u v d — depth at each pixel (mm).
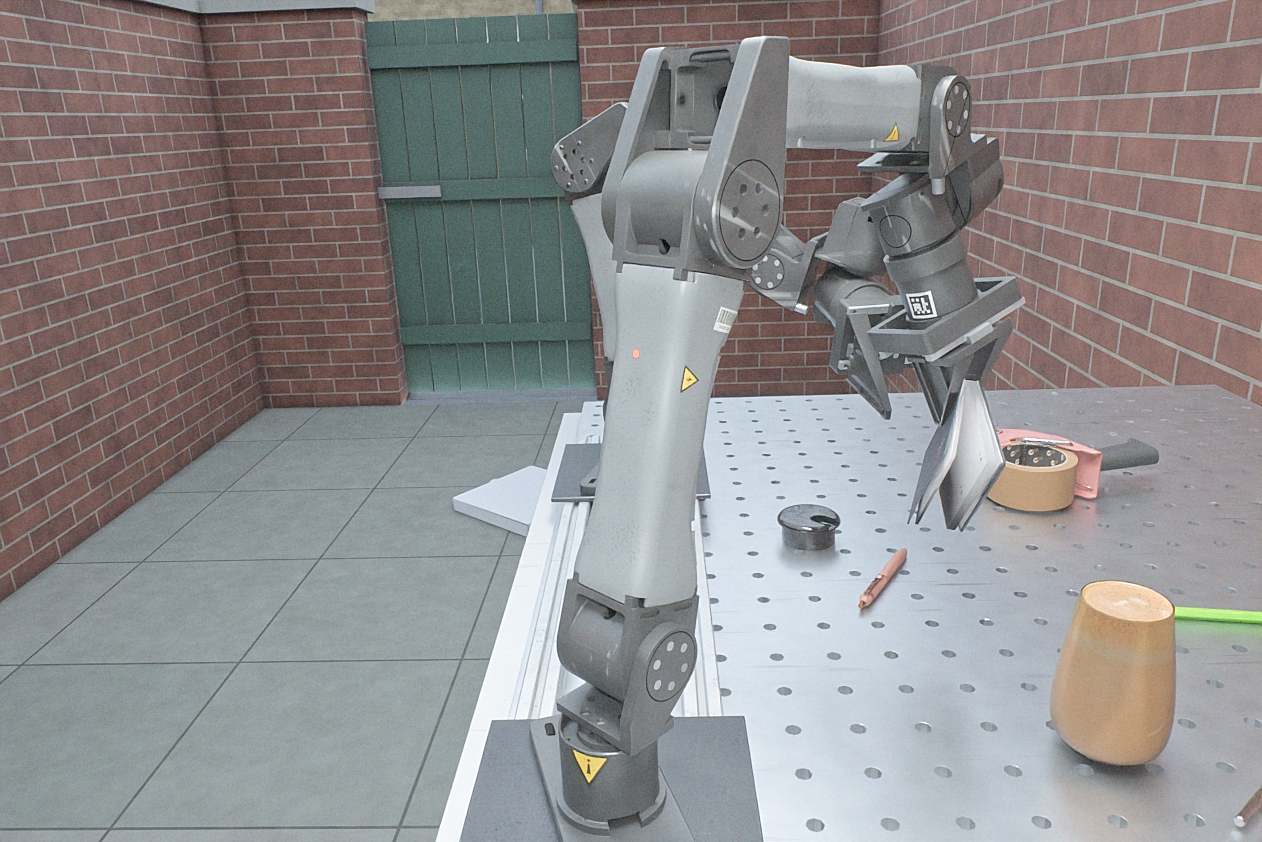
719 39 4024
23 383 2912
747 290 4376
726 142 473
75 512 3151
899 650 805
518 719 672
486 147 4293
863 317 835
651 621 527
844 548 996
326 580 2855
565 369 4629
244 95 4162
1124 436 1296
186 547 3119
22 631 2624
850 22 3985
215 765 2038
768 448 1300
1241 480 1133
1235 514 1042
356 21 4085
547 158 4301
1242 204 1505
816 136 559
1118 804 620
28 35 2973
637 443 516
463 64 4156
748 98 474
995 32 2599
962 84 646
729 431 1376
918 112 625
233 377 4316
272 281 4434
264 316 4492
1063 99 2168
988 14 2652
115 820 1885
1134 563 940
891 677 767
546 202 4366
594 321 4448
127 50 3522
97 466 3278
